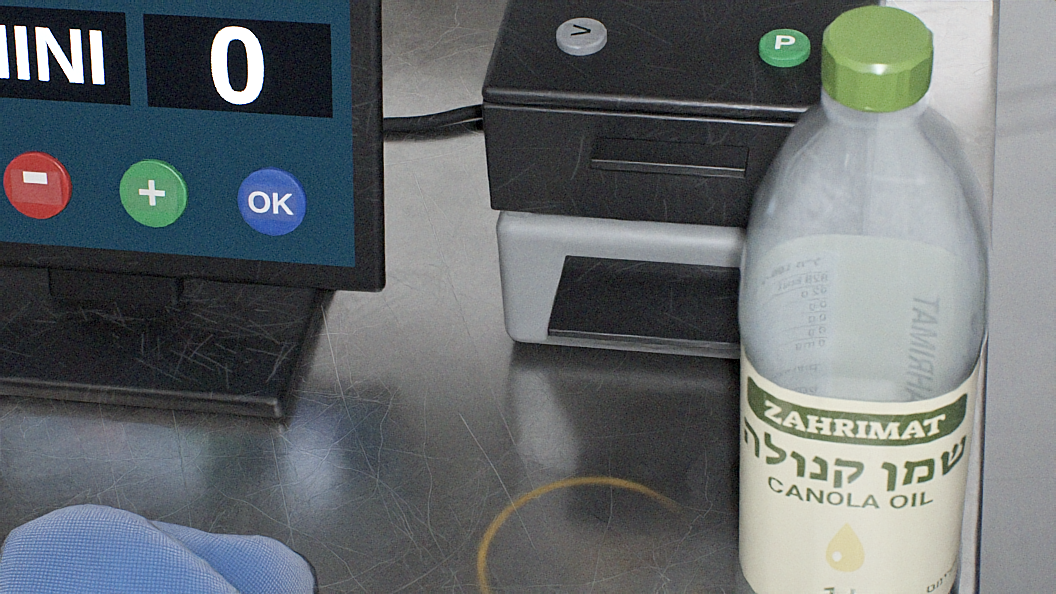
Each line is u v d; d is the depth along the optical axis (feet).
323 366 3.200
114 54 3.091
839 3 2.958
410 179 3.489
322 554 2.946
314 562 2.937
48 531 2.696
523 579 2.896
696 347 3.120
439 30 3.766
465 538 2.952
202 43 3.062
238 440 3.105
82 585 2.644
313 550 2.952
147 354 3.182
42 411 3.167
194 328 3.215
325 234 3.134
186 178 3.141
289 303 3.242
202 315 3.234
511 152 2.933
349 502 3.010
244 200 3.125
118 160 3.150
